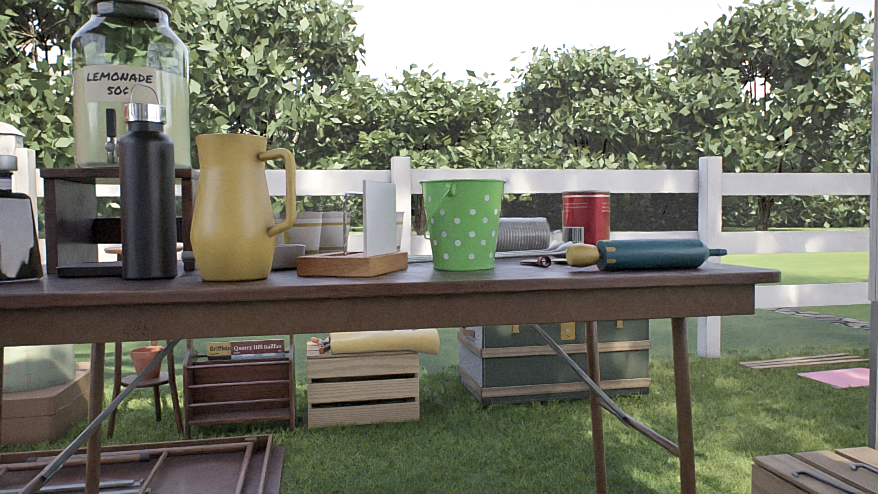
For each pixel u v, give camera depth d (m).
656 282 0.938
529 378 2.843
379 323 0.888
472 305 0.912
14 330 0.802
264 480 1.902
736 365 3.463
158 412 2.663
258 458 2.204
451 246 1.037
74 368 2.690
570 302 0.940
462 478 2.039
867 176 3.968
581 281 0.916
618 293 0.954
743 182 3.808
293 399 2.499
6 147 2.971
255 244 0.893
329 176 3.349
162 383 2.468
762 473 1.409
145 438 2.429
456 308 0.908
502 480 2.022
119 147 0.928
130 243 0.923
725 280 0.959
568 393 2.881
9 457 2.132
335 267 0.960
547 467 2.143
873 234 1.523
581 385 2.882
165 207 0.938
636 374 2.940
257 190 0.905
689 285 0.949
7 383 2.464
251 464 2.151
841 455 1.466
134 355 2.467
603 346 2.894
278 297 0.837
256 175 0.908
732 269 1.014
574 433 2.447
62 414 2.491
